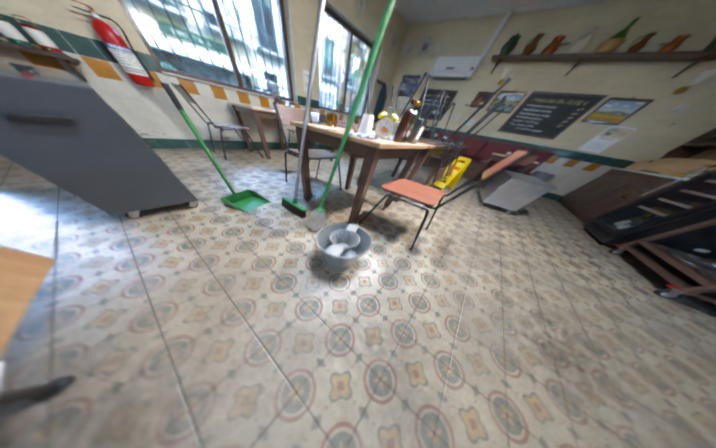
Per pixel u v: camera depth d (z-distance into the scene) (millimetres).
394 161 3794
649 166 2060
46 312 483
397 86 3581
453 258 1039
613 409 515
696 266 1082
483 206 2052
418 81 3303
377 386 468
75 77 1259
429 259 990
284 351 500
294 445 363
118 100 1453
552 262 1199
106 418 352
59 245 667
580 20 1997
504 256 1159
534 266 1116
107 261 644
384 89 3511
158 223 864
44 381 379
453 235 1292
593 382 571
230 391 414
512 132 2901
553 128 2601
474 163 3238
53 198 890
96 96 540
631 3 1781
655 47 1835
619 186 2105
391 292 745
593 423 479
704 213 1177
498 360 579
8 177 976
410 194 847
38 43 1054
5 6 980
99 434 335
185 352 461
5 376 376
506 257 1152
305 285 701
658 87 1949
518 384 529
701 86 1810
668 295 1038
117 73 1365
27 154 527
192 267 684
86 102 535
